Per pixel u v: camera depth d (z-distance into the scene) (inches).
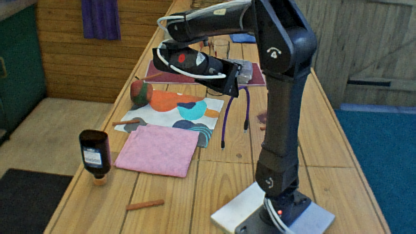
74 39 101.67
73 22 99.32
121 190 29.45
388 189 79.67
